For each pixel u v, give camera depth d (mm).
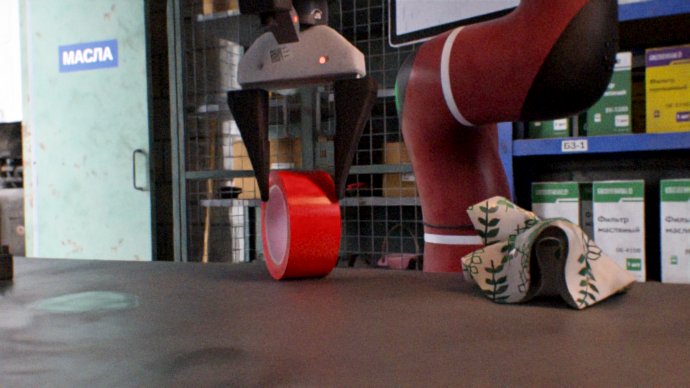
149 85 2615
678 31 1859
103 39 2671
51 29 2772
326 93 2009
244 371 309
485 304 471
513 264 497
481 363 316
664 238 1655
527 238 482
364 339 368
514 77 744
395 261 2200
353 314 441
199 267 737
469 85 784
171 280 634
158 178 2939
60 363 335
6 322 447
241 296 527
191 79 2843
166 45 2898
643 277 1674
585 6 703
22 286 621
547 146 1709
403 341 362
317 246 587
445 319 420
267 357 334
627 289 500
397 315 435
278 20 570
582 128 1963
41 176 2814
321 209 587
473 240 887
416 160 923
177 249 2287
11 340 391
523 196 2180
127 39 2626
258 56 611
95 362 334
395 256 2338
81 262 825
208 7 2353
